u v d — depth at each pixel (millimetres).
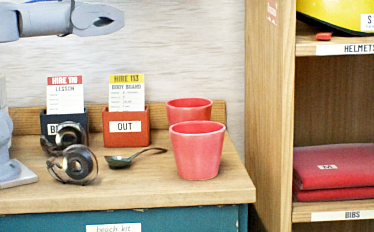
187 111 1326
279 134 1121
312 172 1194
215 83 1511
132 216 1114
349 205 1168
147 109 1367
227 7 1468
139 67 1489
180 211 1118
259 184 1352
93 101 1502
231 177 1162
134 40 1473
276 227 1182
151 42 1477
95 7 1184
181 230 1127
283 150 1110
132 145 1372
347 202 1183
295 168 1220
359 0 1142
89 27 1185
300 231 1613
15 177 1149
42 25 1143
